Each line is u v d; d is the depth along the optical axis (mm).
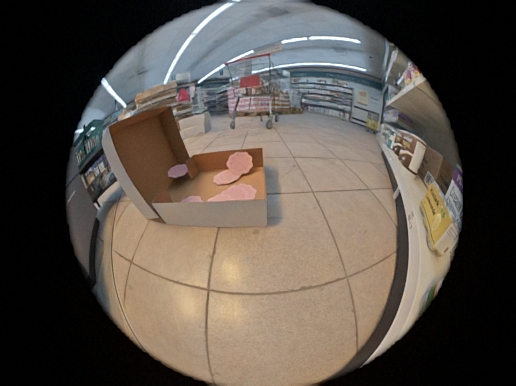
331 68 3378
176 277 218
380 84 2277
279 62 4040
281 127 1514
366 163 708
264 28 1038
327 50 1830
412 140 245
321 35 892
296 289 215
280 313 174
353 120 4732
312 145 916
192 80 4951
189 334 103
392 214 339
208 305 180
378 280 177
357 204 403
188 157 555
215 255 283
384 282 163
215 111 7713
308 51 2331
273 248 301
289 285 224
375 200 413
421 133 399
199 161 581
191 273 236
